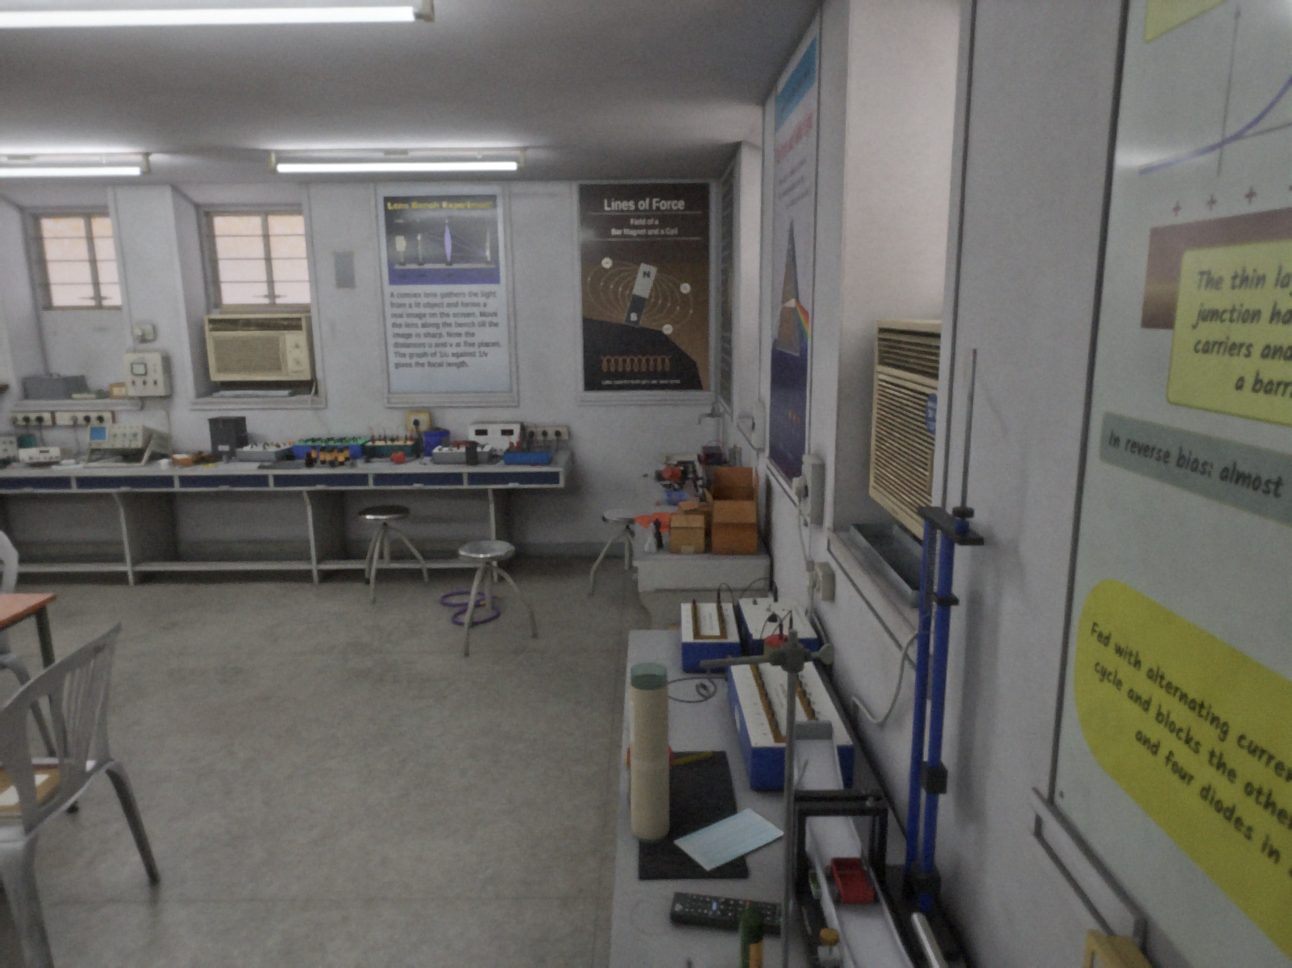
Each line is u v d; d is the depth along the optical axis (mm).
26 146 4054
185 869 2612
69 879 2571
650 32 2454
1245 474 660
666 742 1491
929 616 1268
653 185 5328
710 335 5518
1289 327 613
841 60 2028
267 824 2835
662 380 5572
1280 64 619
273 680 3932
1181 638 742
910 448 1889
